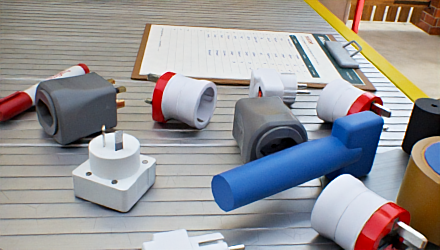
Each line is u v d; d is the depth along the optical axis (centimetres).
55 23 76.2
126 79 59.4
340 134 39.9
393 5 396.8
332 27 86.8
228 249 31.4
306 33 80.9
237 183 33.9
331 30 84.7
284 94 54.7
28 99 49.3
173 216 37.2
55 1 87.4
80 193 37.7
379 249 32.3
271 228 36.7
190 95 46.7
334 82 50.6
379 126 40.8
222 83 60.1
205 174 42.3
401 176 44.0
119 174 36.6
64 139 43.6
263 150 43.3
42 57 63.6
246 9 92.8
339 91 49.8
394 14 404.0
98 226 35.5
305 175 37.3
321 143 39.1
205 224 36.6
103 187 36.4
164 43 70.5
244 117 43.4
